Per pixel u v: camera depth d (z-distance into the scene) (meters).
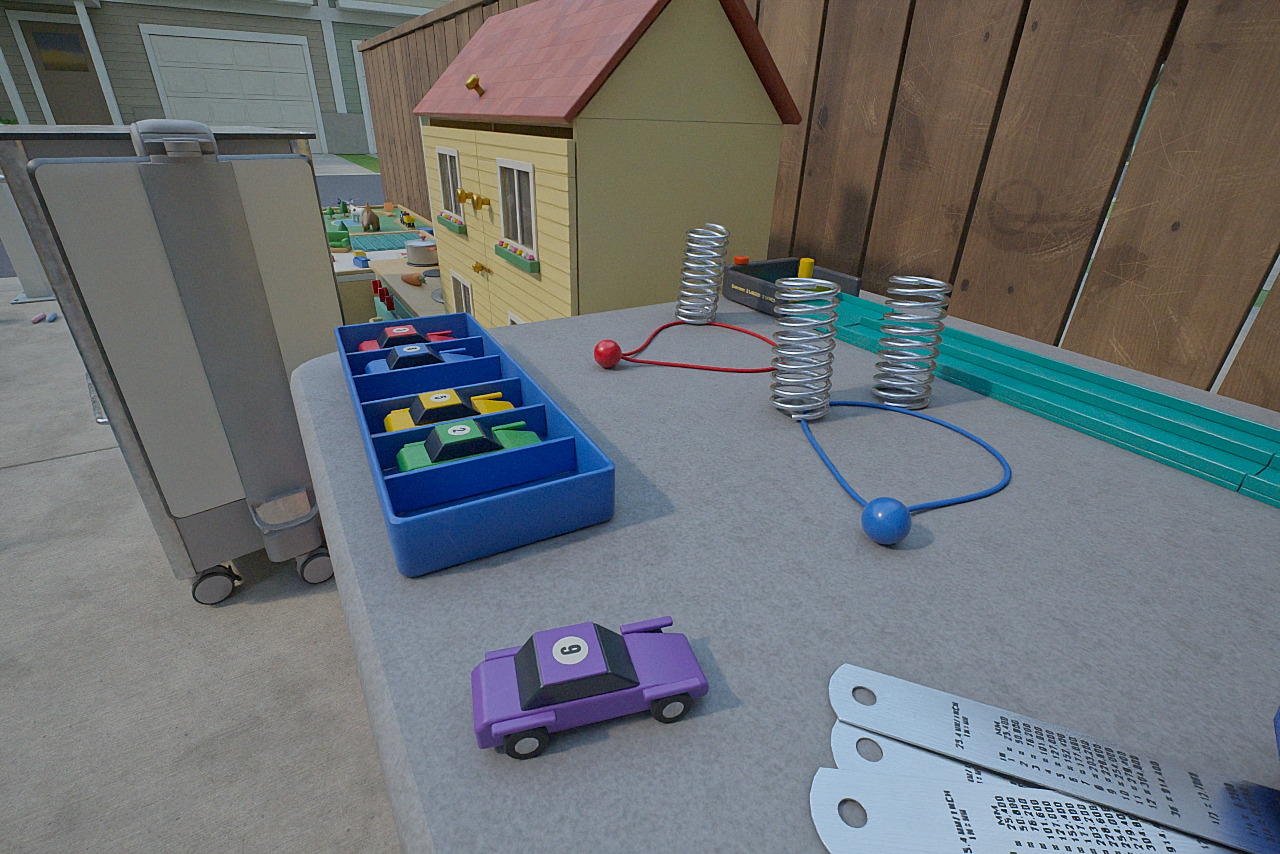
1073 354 0.524
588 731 0.188
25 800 0.868
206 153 0.896
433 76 2.468
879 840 0.160
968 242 0.757
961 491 0.320
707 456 0.345
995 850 0.158
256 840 0.832
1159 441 0.352
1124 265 0.624
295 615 1.206
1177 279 0.589
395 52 2.892
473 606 0.235
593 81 0.549
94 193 0.815
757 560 0.264
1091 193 0.634
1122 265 0.625
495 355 0.412
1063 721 0.196
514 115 0.641
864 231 0.884
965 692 0.205
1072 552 0.276
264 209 0.954
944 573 0.260
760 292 0.600
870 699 0.202
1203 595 0.252
